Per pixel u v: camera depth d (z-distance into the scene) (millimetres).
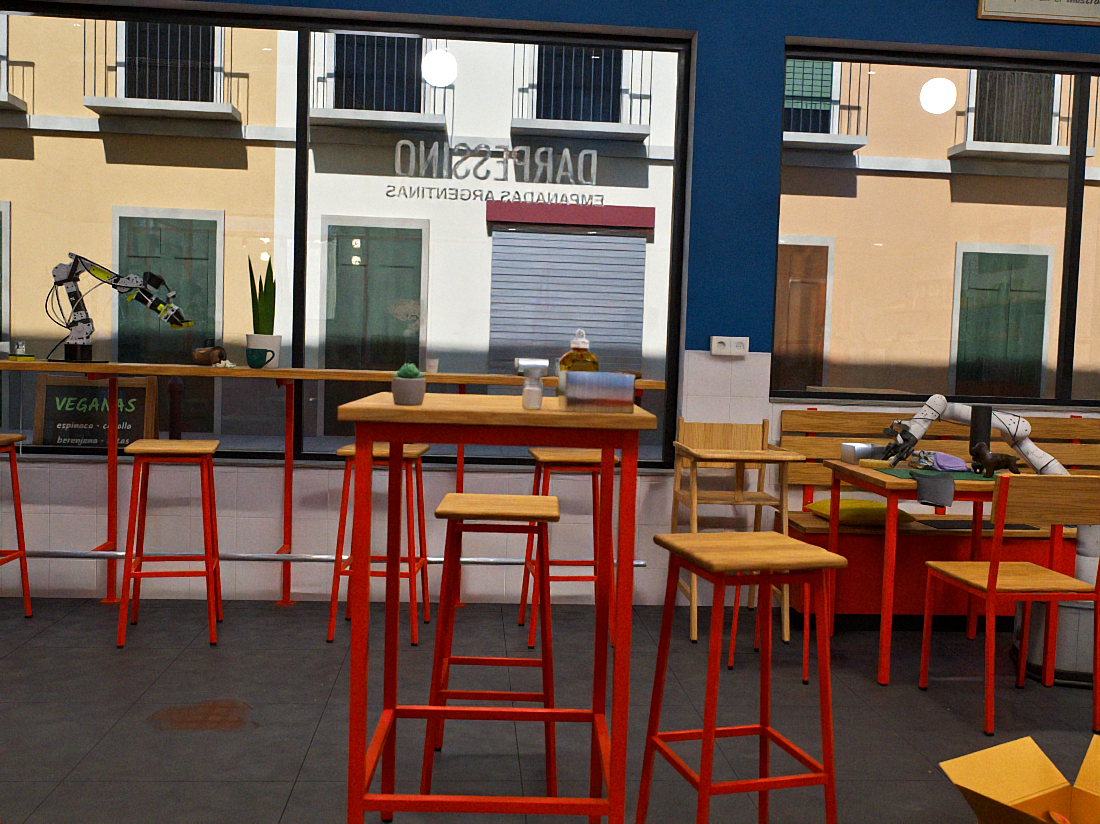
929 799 2811
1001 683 3841
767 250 4784
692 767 2974
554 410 2053
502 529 2711
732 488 4838
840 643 4303
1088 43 4846
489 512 2677
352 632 2024
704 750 2171
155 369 4246
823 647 2246
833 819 2249
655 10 4676
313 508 4689
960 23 4792
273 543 4684
